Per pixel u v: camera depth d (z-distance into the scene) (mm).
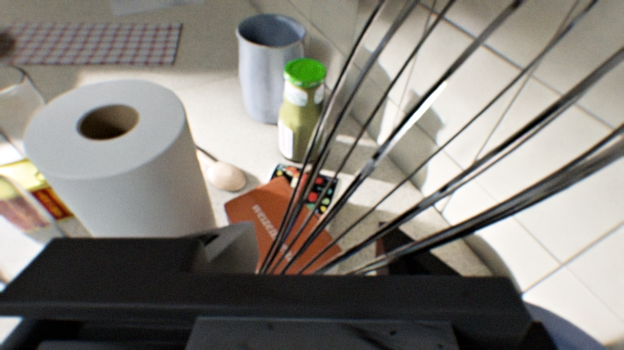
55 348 62
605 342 370
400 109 548
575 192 346
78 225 482
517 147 86
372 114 95
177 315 55
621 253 326
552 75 328
